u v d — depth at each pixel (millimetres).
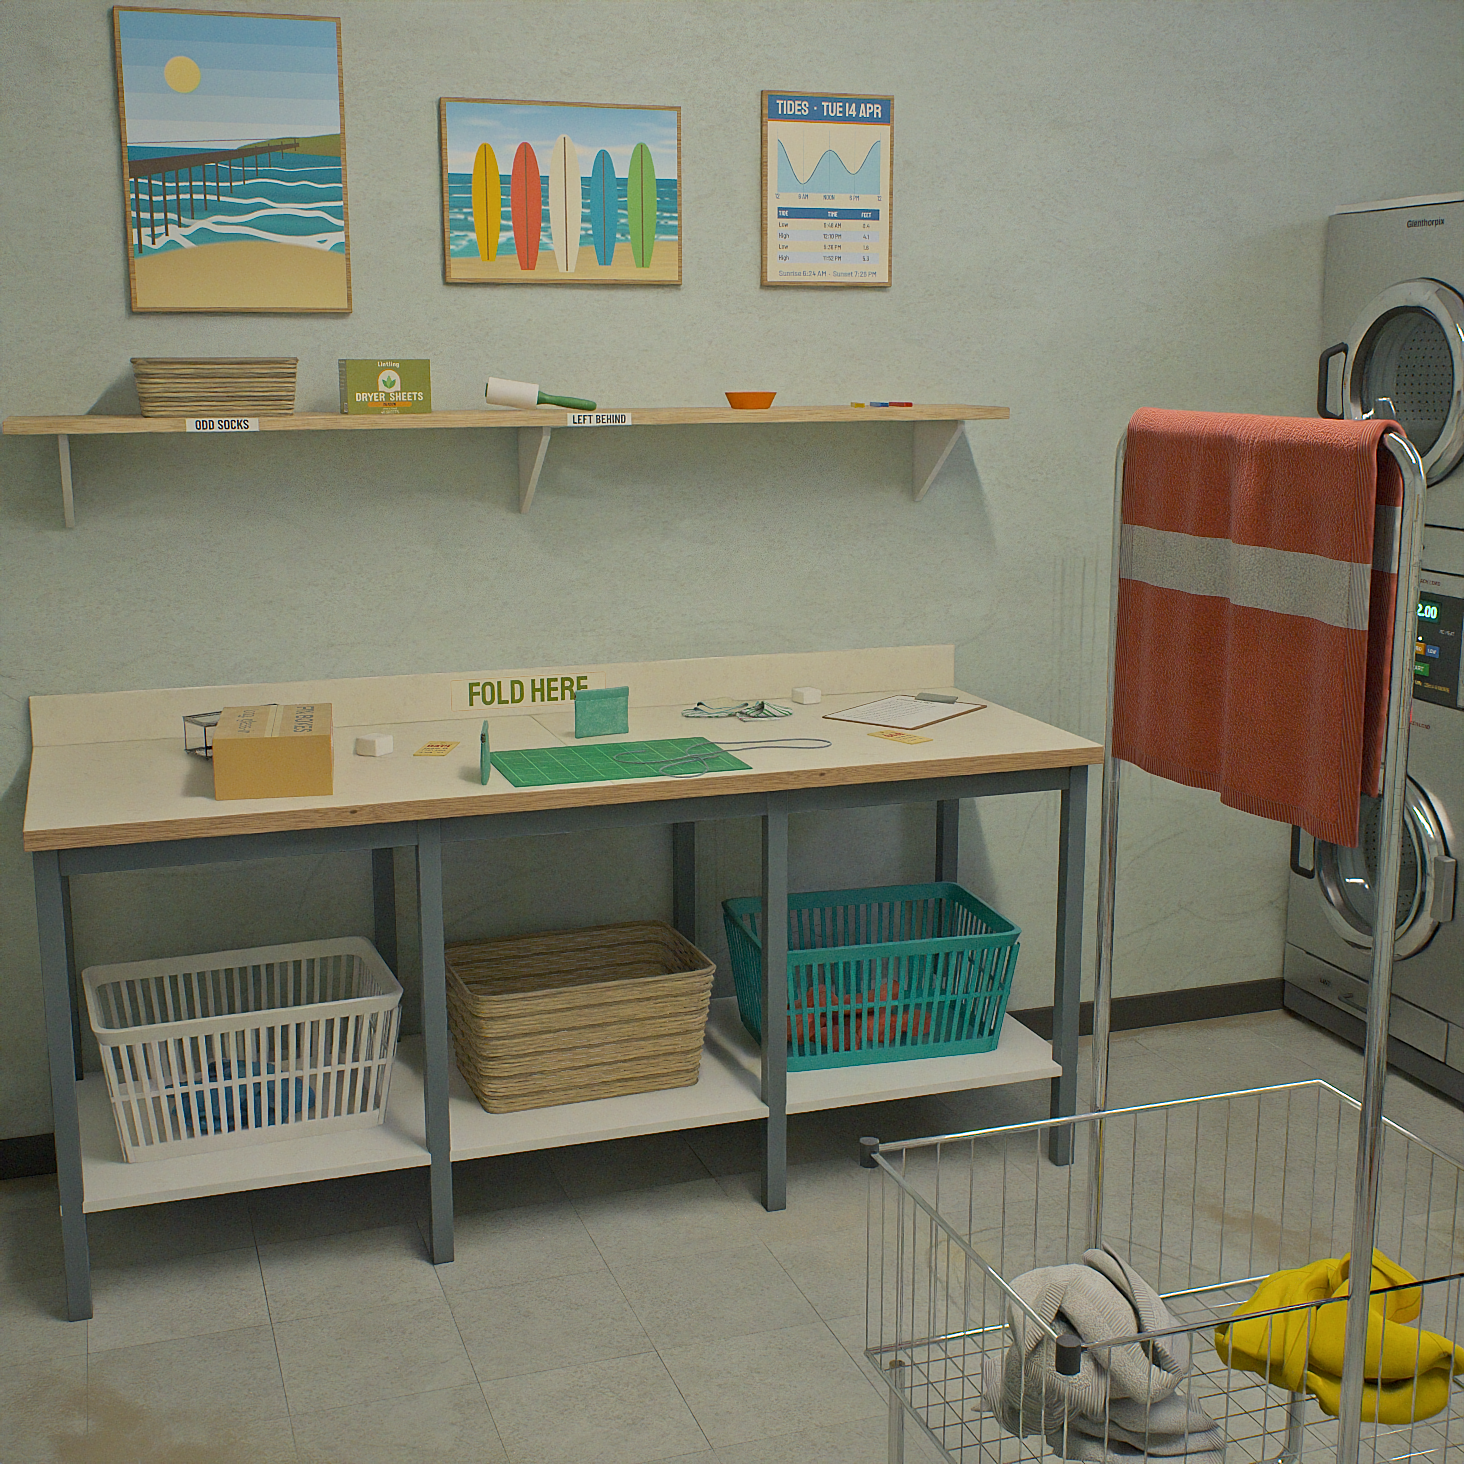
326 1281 3412
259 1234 3593
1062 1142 3873
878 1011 3811
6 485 3598
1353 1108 4175
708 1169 3873
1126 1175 3840
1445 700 4082
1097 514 4374
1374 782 1899
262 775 3253
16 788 3708
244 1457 2869
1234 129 4302
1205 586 2123
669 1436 2924
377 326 3766
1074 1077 3853
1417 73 4430
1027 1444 2901
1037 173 4165
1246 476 2019
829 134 3975
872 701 4143
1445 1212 3673
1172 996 4680
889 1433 2405
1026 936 4526
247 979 3749
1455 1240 3558
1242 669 2044
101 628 3703
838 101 3968
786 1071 3634
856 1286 3389
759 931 4293
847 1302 3333
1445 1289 3374
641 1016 3651
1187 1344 2229
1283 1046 4545
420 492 3856
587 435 3947
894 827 4355
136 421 3405
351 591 3848
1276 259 4401
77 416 3542
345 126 3675
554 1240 3567
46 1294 3367
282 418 3487
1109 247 4256
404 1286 3393
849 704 4109
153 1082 3691
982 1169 3870
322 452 3777
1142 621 2258
